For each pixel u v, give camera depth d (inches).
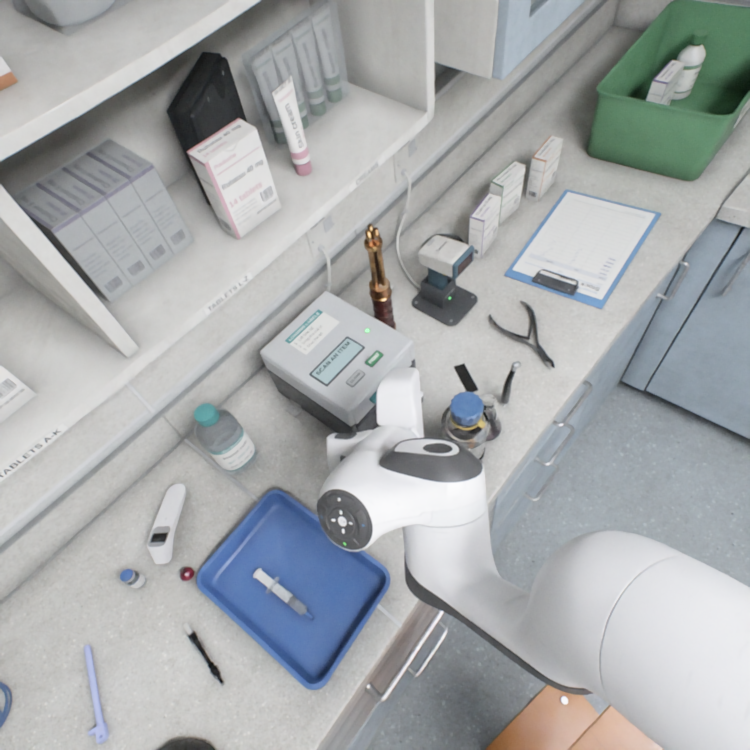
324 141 34.75
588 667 14.44
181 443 46.07
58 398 26.10
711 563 69.89
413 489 22.15
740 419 71.67
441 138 52.02
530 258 52.61
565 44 64.14
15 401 25.67
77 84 20.34
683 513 73.31
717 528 71.97
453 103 50.80
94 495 41.98
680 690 12.37
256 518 40.91
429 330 49.57
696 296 62.74
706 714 11.97
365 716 48.60
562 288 49.93
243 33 33.18
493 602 20.94
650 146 54.91
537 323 48.58
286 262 43.50
